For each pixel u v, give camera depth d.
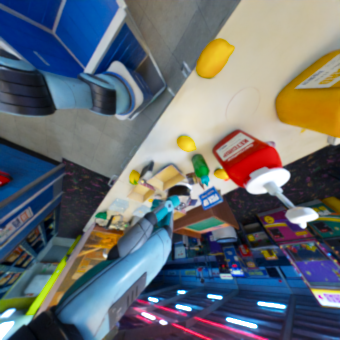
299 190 2.320
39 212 1.857
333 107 0.195
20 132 1.305
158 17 0.726
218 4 0.693
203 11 0.711
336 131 0.218
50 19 0.604
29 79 0.210
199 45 0.817
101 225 0.999
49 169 1.507
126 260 0.101
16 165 1.301
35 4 0.523
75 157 1.596
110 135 1.346
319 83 0.212
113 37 0.405
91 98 0.367
